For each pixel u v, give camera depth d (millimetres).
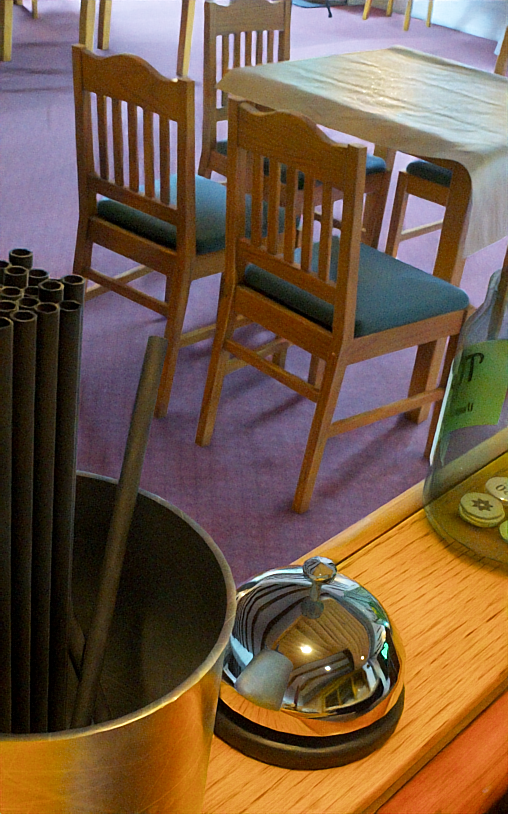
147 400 314
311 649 390
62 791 245
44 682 295
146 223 2662
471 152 2460
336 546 520
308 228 2232
